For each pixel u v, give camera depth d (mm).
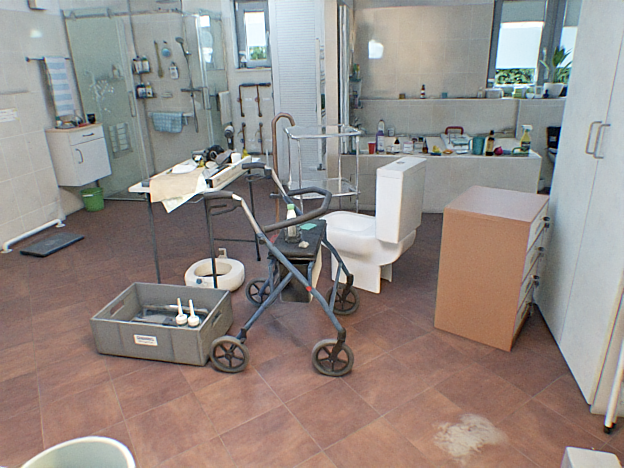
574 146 2039
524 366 2067
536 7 4531
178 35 5231
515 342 2242
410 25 4686
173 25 5199
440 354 2174
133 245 3619
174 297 2506
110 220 4225
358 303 2490
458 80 4787
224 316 2354
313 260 1901
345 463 1603
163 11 4006
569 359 1982
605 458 1352
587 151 1814
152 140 5807
